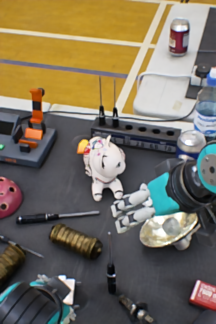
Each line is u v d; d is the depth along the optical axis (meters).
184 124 1.192
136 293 0.821
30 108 1.269
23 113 1.245
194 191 0.541
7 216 0.969
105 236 0.920
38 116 1.117
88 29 3.216
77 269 0.864
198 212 0.585
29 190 1.024
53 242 0.889
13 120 1.125
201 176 0.522
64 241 0.872
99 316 0.790
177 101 1.271
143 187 1.011
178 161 0.609
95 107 2.507
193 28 1.599
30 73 2.797
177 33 1.390
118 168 0.936
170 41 1.428
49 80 2.730
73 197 1.004
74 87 2.664
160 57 1.456
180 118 1.205
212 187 0.510
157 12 3.386
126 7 3.472
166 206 0.581
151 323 0.777
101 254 0.888
